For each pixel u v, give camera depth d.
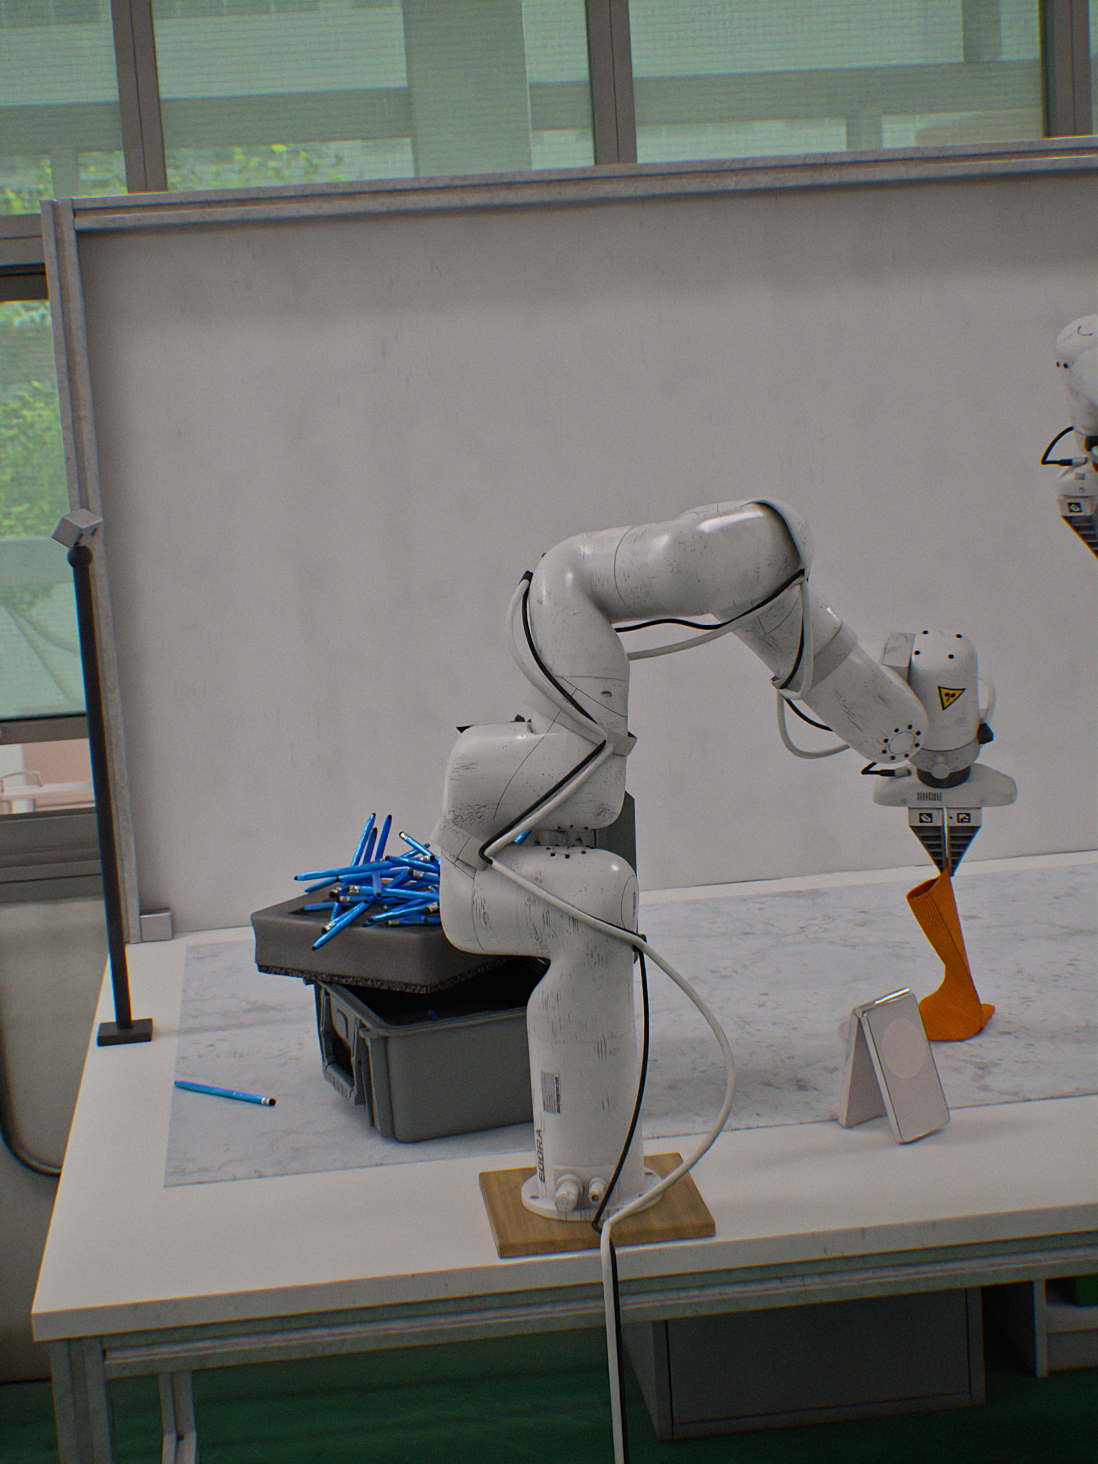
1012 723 3.512
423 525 3.379
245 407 3.328
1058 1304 4.046
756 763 3.480
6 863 4.118
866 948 3.105
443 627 3.403
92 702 2.868
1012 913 3.226
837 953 3.091
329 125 5.412
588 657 2.220
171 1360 2.169
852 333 3.401
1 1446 3.991
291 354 3.324
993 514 3.462
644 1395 3.996
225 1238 2.281
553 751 2.216
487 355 3.352
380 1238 2.256
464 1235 2.250
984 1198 2.257
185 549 3.349
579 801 2.212
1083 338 2.564
